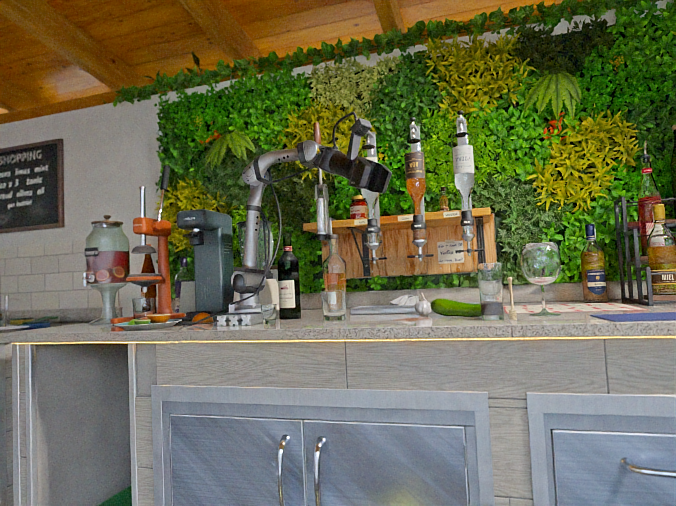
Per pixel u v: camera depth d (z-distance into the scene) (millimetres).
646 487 1047
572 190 1827
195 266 1877
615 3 1828
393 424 1218
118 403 1945
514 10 1945
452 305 1403
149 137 2492
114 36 2547
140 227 1784
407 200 2037
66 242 2613
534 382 1126
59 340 1510
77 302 2574
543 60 1875
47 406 1633
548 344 1120
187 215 1769
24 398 1582
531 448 1118
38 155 2689
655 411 1047
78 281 2578
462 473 1163
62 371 1700
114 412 1922
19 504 1567
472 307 1363
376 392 1231
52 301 2625
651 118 1761
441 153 1988
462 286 1950
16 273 2711
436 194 2035
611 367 1080
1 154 2773
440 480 1177
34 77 2925
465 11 2374
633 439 1059
